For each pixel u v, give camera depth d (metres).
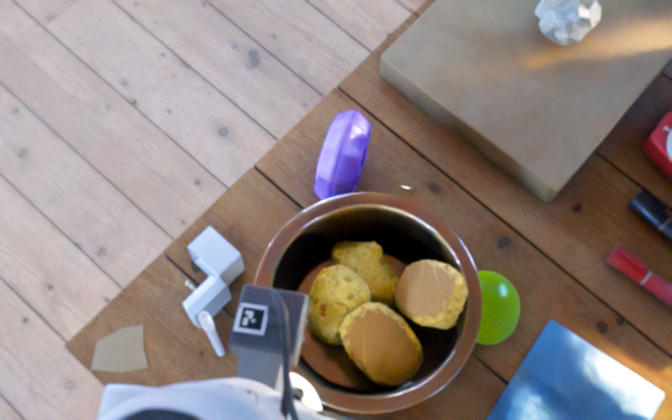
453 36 0.932
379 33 1.857
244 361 0.522
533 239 0.890
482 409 0.826
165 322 0.843
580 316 0.863
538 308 0.864
